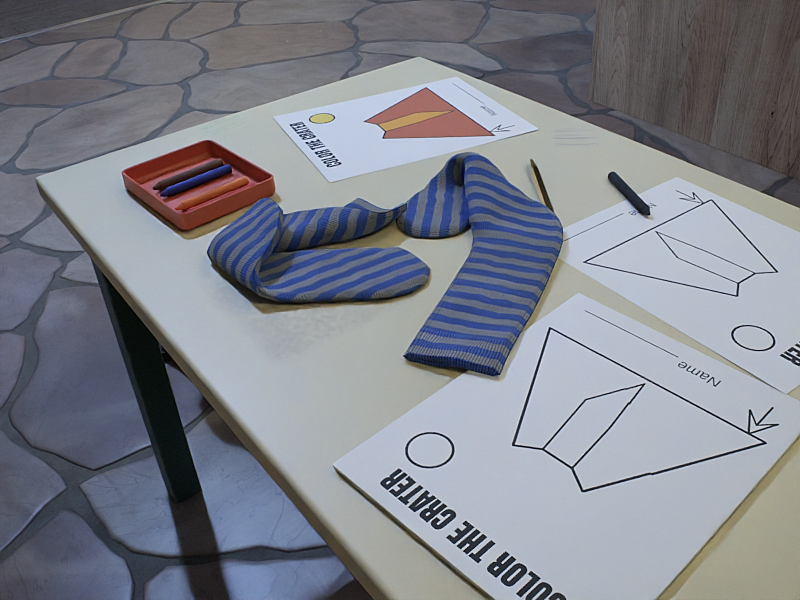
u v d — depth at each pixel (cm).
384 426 58.5
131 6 367.3
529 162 91.9
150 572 115.0
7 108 270.2
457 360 62.2
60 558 117.2
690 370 60.9
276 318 69.9
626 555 47.7
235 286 74.2
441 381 62.2
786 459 53.8
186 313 71.1
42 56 314.1
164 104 263.2
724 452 54.0
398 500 52.2
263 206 79.2
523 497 51.8
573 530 49.5
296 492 54.2
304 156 96.1
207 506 124.3
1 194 216.2
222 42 314.1
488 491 52.4
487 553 48.4
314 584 111.9
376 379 62.7
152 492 127.1
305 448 57.1
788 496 51.2
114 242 81.9
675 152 216.1
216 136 102.3
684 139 222.3
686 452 54.2
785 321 65.8
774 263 72.9
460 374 62.7
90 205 88.8
